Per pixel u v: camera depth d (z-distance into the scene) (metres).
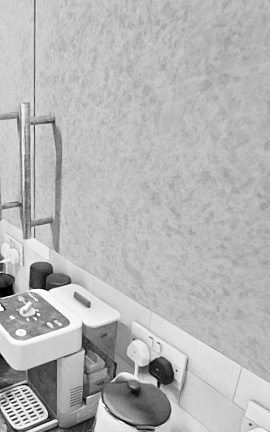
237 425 0.739
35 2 0.465
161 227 0.358
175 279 0.358
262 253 0.283
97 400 0.938
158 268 0.373
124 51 0.356
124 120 0.372
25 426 0.917
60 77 0.447
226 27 0.275
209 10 0.283
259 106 0.265
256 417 0.690
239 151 0.282
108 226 0.425
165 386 0.883
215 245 0.314
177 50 0.309
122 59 0.360
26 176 0.484
